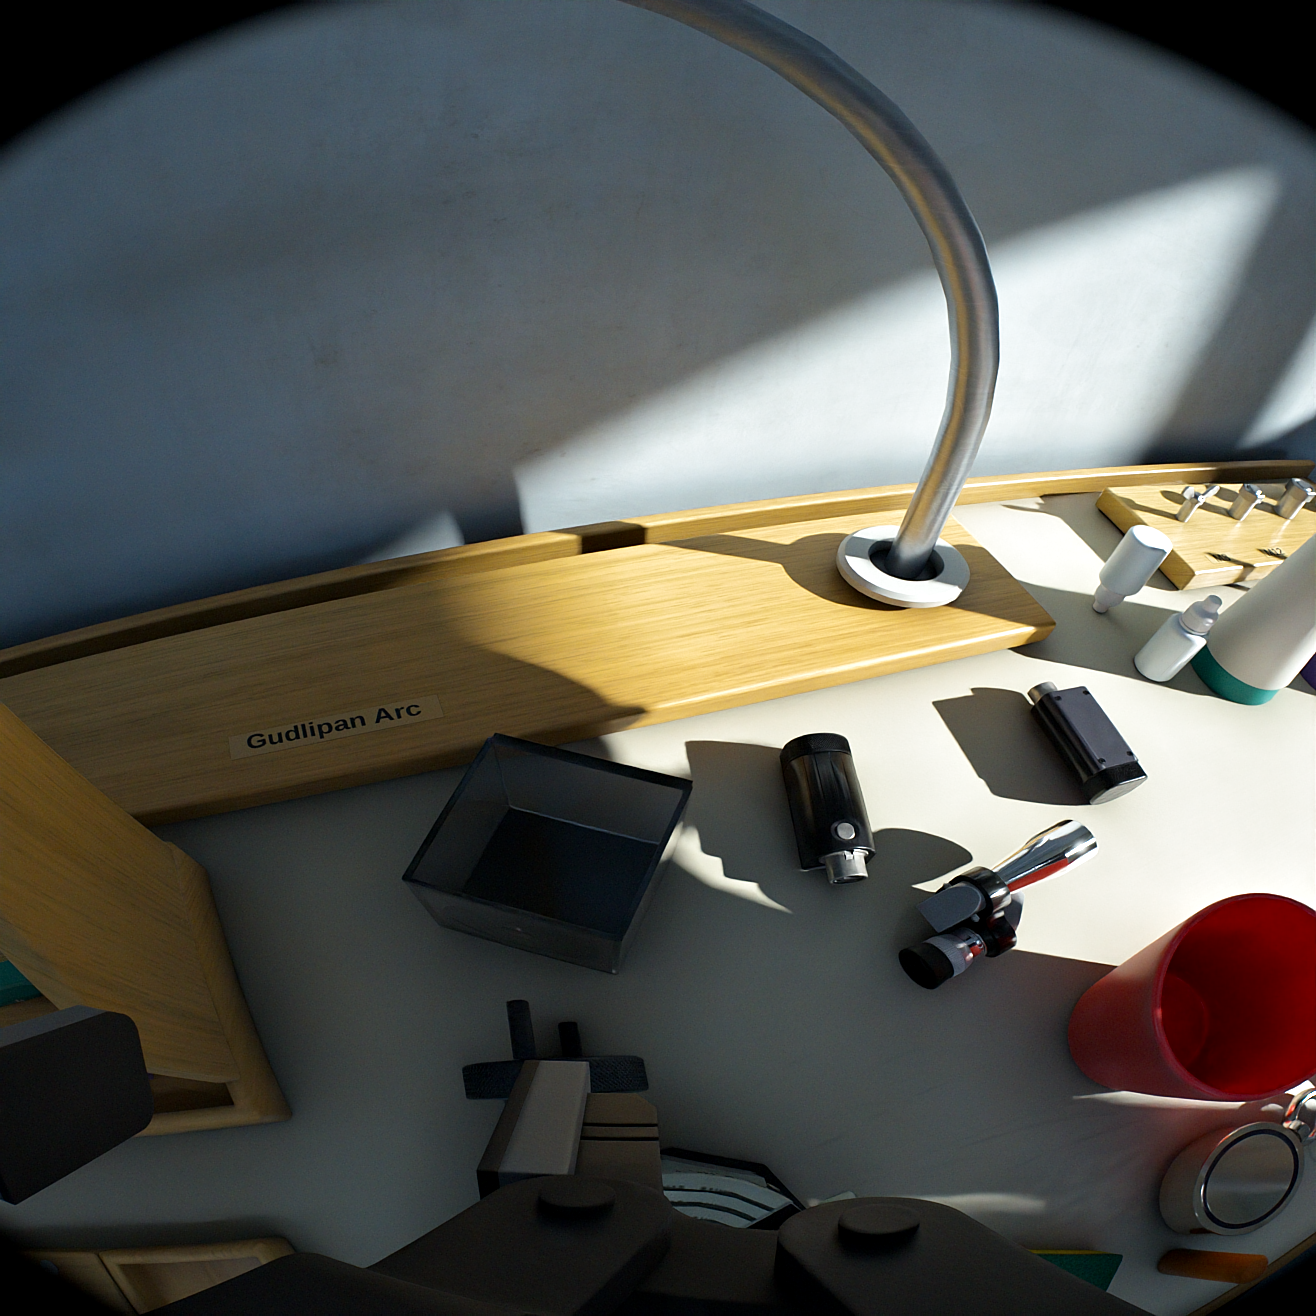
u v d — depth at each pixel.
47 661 0.412
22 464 0.324
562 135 0.267
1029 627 0.453
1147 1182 0.264
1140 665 0.464
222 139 0.213
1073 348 0.482
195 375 0.326
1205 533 0.532
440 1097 0.291
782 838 0.384
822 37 0.231
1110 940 0.353
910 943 0.351
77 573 0.405
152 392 0.324
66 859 0.207
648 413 0.450
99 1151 0.067
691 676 0.413
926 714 0.436
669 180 0.306
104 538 0.392
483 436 0.430
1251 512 0.562
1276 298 0.461
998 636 0.448
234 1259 0.213
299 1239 0.234
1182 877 0.376
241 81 0.187
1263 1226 0.234
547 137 0.266
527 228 0.314
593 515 0.517
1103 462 0.619
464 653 0.414
